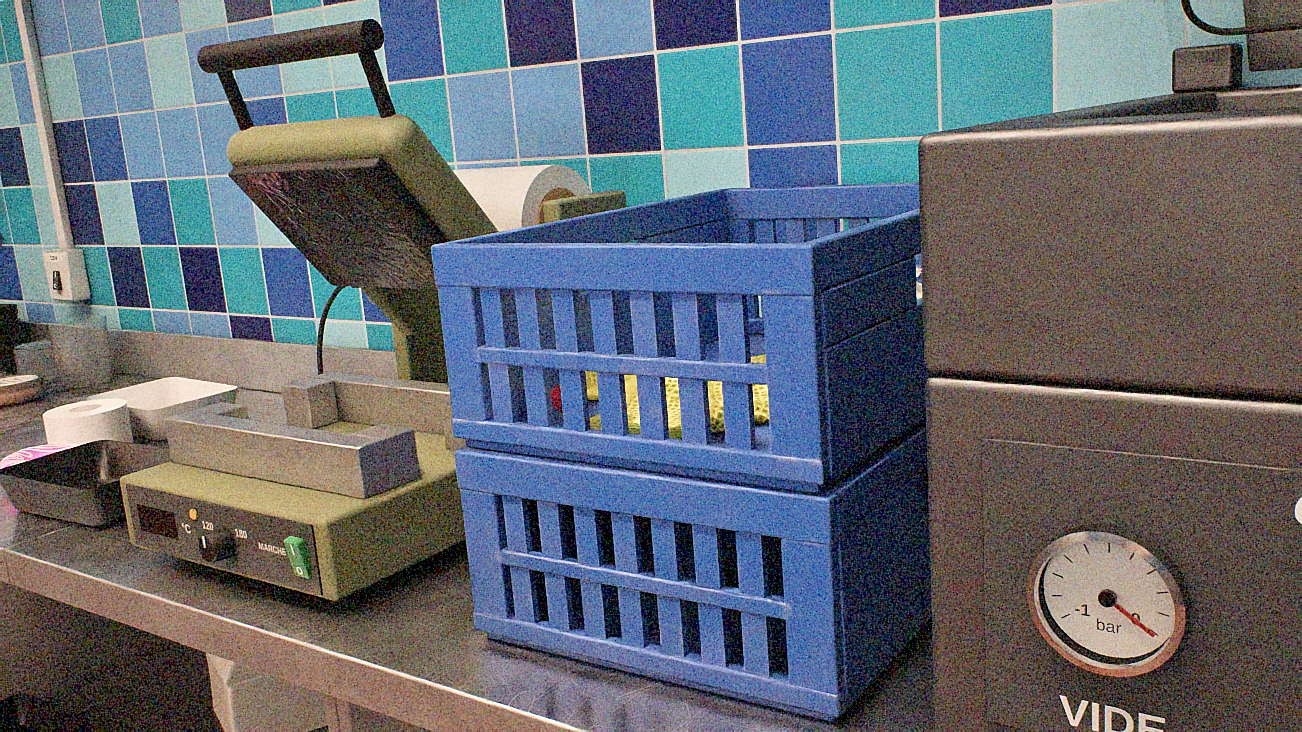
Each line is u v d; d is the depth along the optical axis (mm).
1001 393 556
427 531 1017
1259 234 477
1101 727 561
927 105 1123
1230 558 509
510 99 1426
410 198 1038
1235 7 955
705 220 1103
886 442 761
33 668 1762
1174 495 517
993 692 590
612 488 780
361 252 1143
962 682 601
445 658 863
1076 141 511
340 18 1569
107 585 1076
